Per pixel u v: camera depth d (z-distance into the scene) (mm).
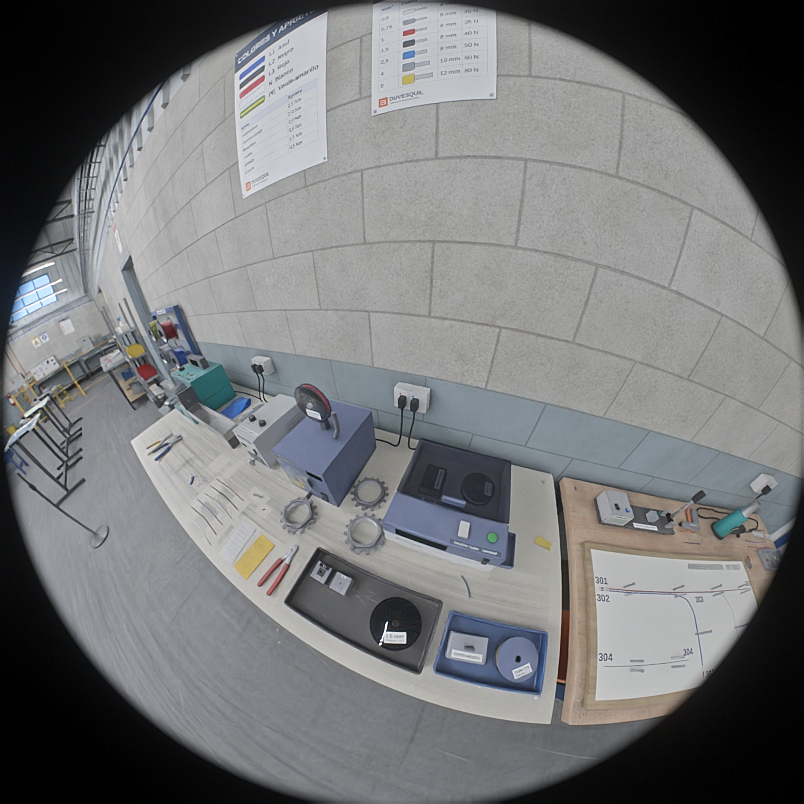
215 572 981
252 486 657
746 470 313
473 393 660
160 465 669
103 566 680
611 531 501
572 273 370
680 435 424
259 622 812
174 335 1116
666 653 173
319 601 403
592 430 562
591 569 413
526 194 312
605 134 168
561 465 686
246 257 640
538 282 414
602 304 375
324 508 619
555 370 516
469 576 463
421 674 286
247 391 1165
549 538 523
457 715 506
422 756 345
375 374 762
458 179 339
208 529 505
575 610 356
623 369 428
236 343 988
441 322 565
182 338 1272
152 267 913
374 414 891
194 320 1044
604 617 307
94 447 1602
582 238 318
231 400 1088
